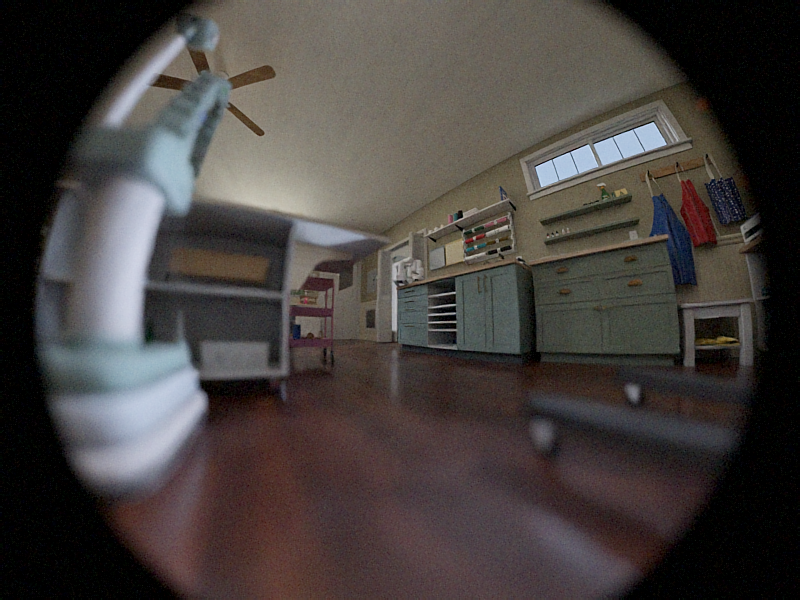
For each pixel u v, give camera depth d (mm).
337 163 2453
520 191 2133
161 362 308
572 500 224
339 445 478
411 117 1766
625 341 1014
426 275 3432
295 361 1687
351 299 5063
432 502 285
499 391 909
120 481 124
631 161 1114
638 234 1172
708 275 720
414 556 178
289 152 2128
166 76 644
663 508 125
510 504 255
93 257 199
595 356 1215
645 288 920
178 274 643
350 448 469
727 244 578
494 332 1707
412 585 135
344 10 705
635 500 167
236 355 724
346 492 307
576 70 923
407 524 237
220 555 125
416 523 239
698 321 782
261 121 1580
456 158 2369
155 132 239
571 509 206
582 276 1288
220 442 385
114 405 163
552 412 365
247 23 628
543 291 1555
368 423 625
